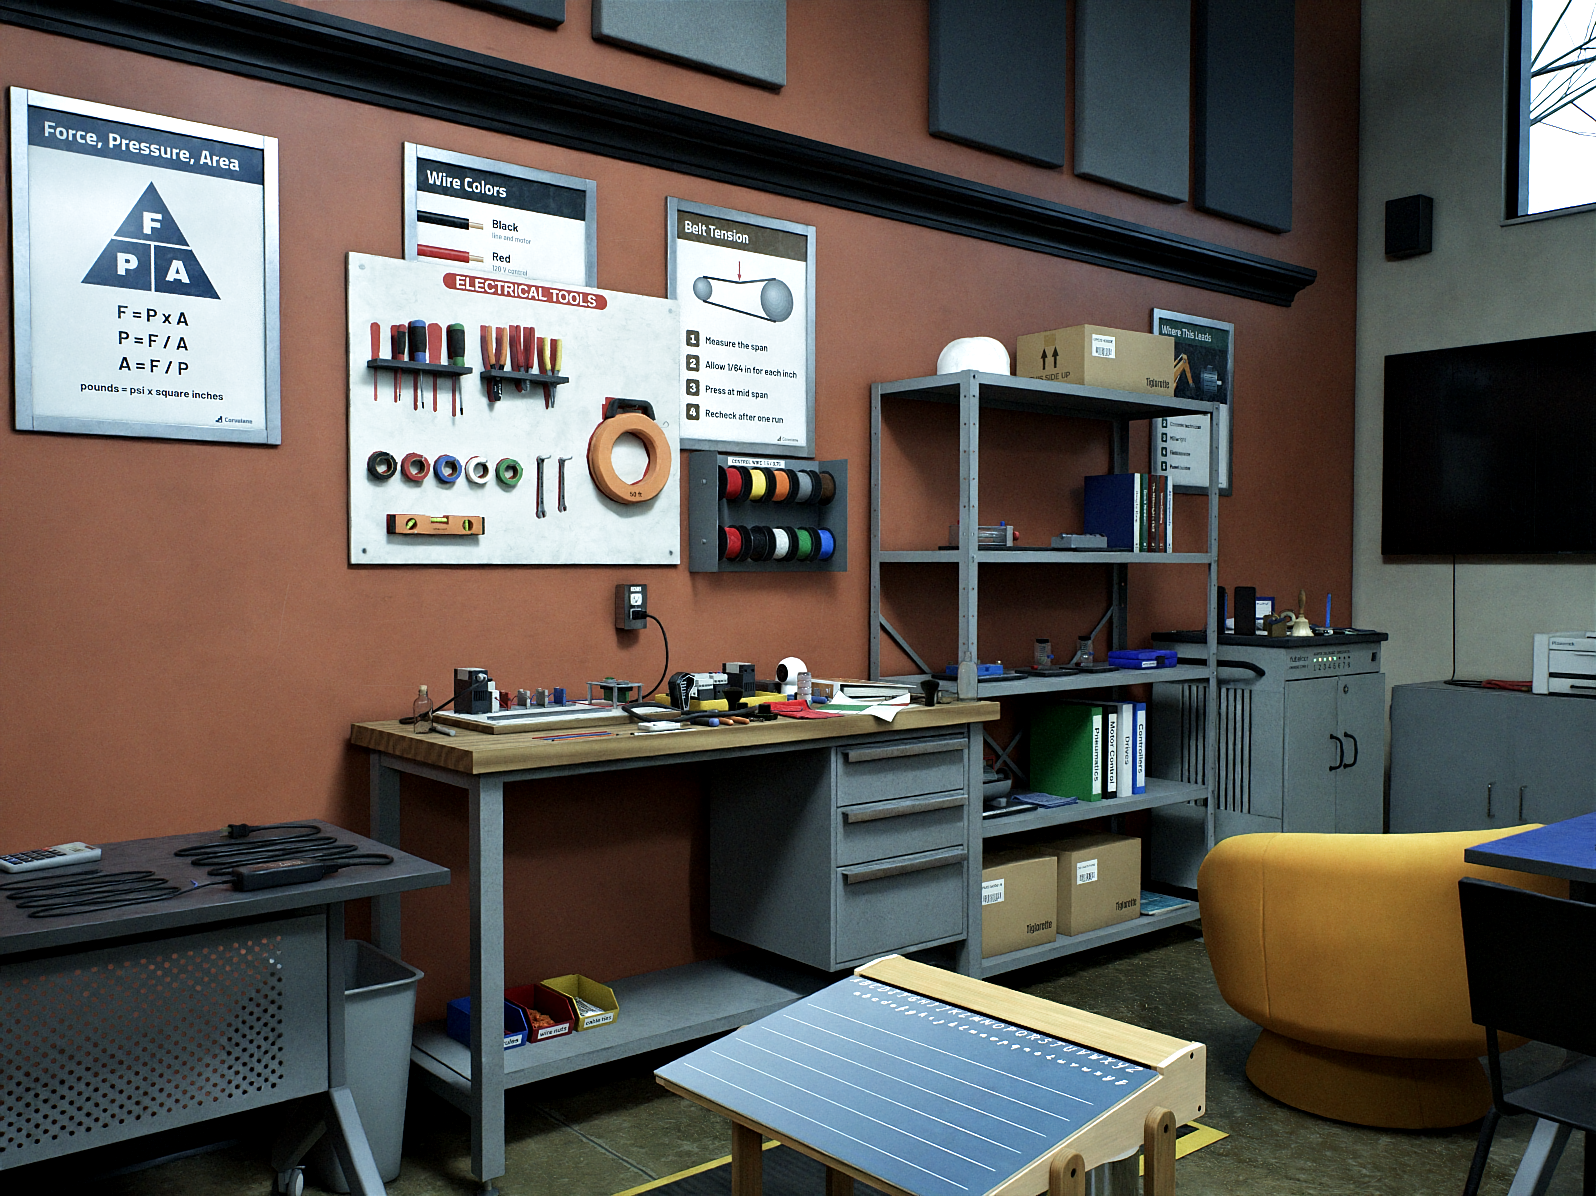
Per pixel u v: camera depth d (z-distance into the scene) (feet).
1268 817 15.177
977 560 12.664
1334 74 18.979
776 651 12.947
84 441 9.135
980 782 11.903
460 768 8.871
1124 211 16.107
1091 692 15.955
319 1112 8.202
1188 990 13.468
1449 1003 9.594
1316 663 15.424
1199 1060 5.603
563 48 11.339
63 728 9.101
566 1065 9.819
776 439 12.851
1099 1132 5.155
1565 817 15.885
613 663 11.805
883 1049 5.887
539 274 11.229
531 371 11.052
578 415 11.461
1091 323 15.777
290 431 9.999
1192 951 14.827
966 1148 5.030
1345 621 19.557
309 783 10.156
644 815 12.049
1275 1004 10.169
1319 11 18.691
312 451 10.105
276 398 9.883
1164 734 16.198
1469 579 18.389
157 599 9.451
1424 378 18.493
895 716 11.096
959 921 11.795
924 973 6.604
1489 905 6.573
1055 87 15.020
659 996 11.208
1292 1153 9.743
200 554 9.623
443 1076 9.486
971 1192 4.745
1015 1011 6.083
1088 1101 5.268
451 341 10.631
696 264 12.219
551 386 11.170
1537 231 17.646
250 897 6.946
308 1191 9.120
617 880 11.889
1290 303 18.345
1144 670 14.676
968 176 14.425
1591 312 17.176
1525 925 6.450
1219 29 16.942
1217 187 17.004
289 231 9.956
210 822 9.715
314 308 10.086
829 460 13.076
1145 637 16.584
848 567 13.497
